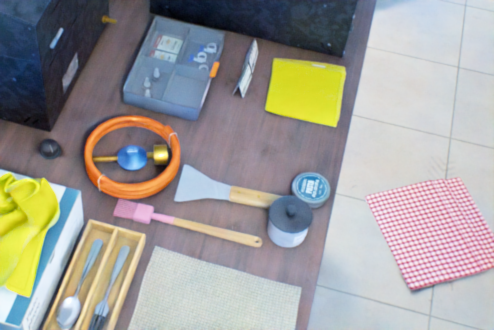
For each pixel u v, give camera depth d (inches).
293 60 77.13
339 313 112.08
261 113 73.50
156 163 68.82
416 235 119.49
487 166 127.99
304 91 74.66
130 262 63.70
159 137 71.52
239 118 73.07
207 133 71.94
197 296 62.27
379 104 135.09
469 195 124.36
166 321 60.94
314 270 63.99
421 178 126.24
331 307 112.59
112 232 64.89
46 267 58.44
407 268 116.08
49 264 58.98
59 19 65.28
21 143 70.71
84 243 64.15
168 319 61.05
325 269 116.15
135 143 71.05
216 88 75.15
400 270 115.89
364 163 127.68
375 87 137.34
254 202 66.95
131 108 73.43
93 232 65.25
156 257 64.16
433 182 125.25
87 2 71.55
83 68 76.19
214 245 65.11
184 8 78.15
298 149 71.15
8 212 60.80
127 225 66.00
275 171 69.66
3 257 57.82
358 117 133.28
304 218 63.70
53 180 68.46
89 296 60.73
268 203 66.84
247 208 67.31
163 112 72.91
